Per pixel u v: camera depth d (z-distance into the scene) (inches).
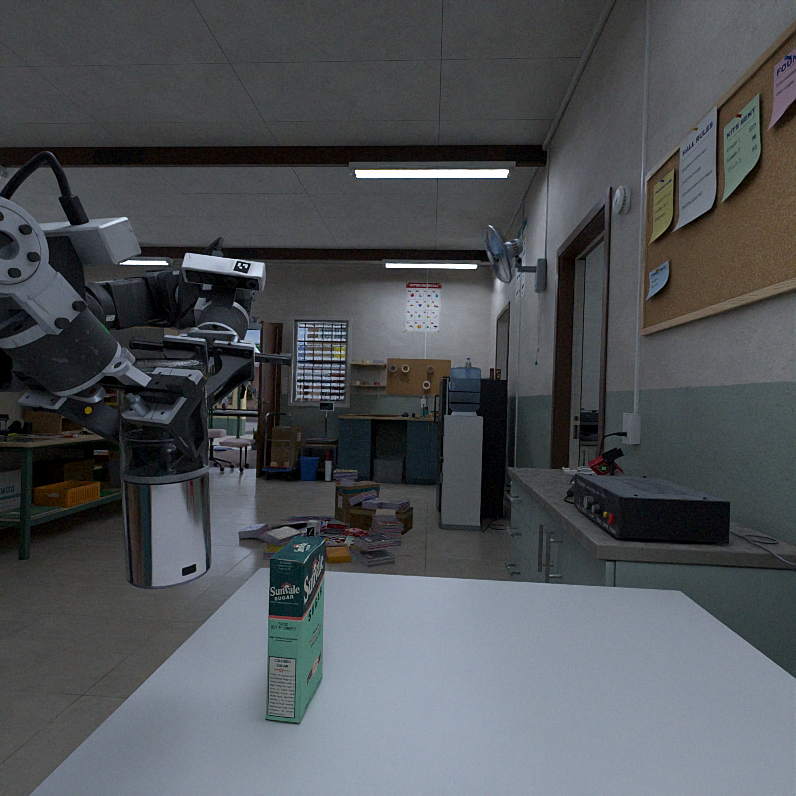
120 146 154.87
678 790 18.09
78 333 12.91
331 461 256.35
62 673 75.38
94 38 107.73
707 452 56.86
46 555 128.64
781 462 44.88
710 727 21.73
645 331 72.39
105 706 67.81
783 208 44.84
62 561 124.52
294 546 22.83
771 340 46.71
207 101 129.63
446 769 18.76
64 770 18.13
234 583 113.51
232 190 185.55
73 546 136.73
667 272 66.07
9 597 102.14
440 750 19.78
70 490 141.77
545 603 34.72
